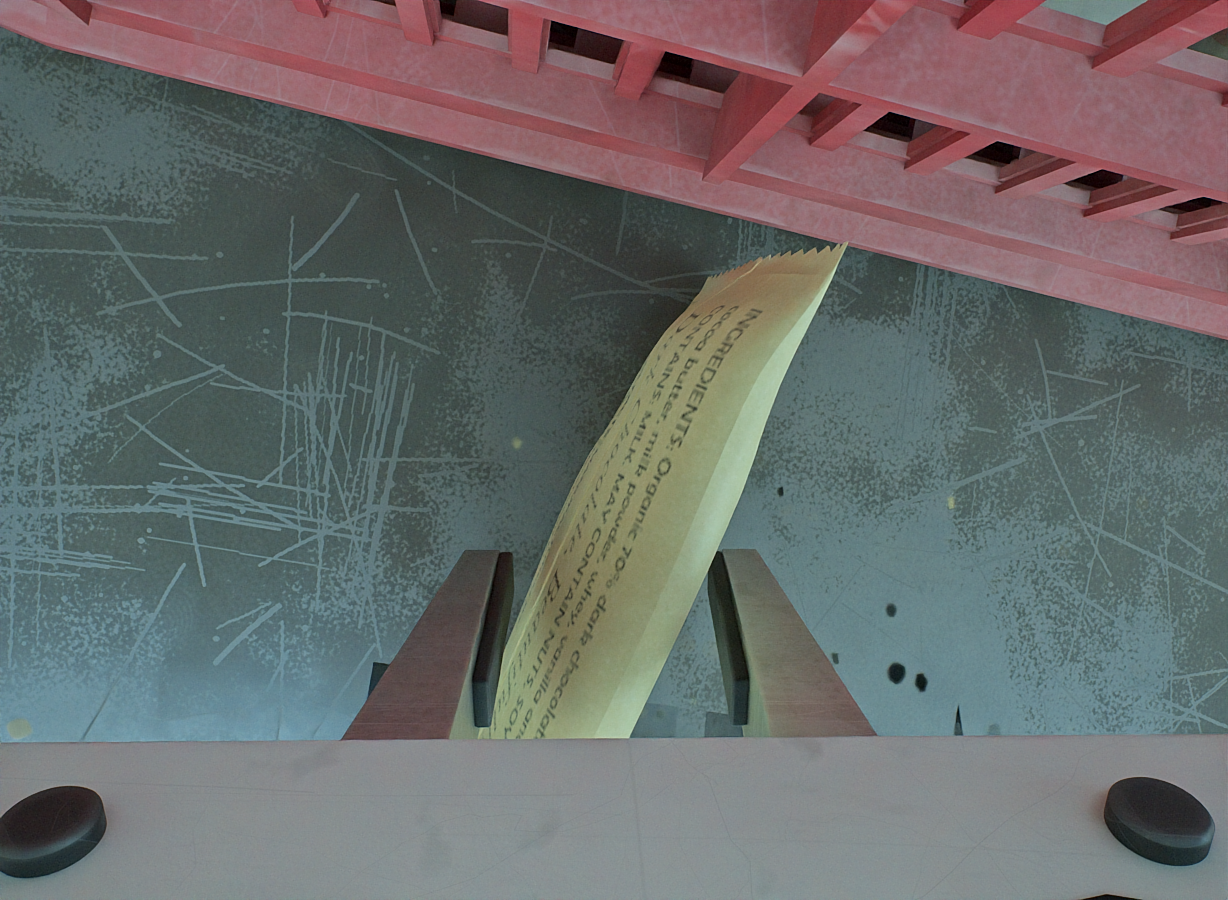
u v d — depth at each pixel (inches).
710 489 4.86
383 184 6.87
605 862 2.32
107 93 6.61
